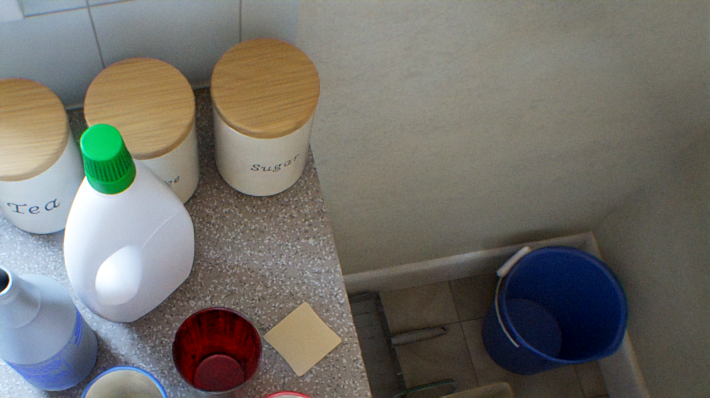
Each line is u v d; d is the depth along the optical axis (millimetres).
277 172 780
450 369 1702
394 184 1243
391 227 1421
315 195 831
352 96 967
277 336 782
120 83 713
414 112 1034
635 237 1510
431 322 1733
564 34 923
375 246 1502
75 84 827
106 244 602
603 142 1239
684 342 1418
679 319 1420
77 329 677
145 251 653
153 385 699
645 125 1207
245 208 826
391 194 1278
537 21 888
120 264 693
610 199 1496
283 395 673
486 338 1680
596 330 1578
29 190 721
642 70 1041
